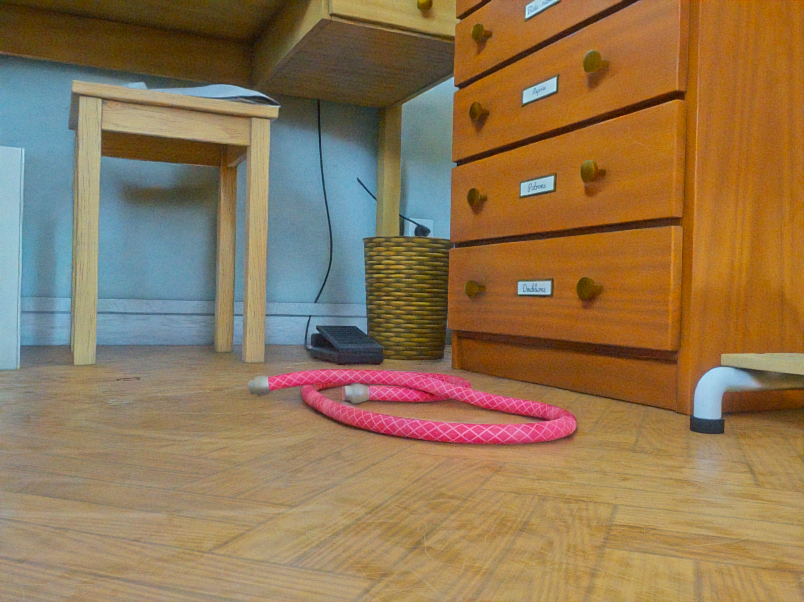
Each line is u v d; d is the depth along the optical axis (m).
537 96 1.084
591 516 0.433
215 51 1.736
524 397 0.964
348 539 0.380
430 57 1.501
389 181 1.913
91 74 1.685
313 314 1.906
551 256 1.048
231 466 0.535
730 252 0.863
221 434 0.656
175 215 1.768
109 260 1.708
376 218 1.945
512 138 1.144
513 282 1.134
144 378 1.066
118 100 1.252
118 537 0.374
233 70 1.754
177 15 1.599
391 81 1.674
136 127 1.266
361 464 0.552
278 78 1.673
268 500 0.449
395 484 0.495
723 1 0.851
